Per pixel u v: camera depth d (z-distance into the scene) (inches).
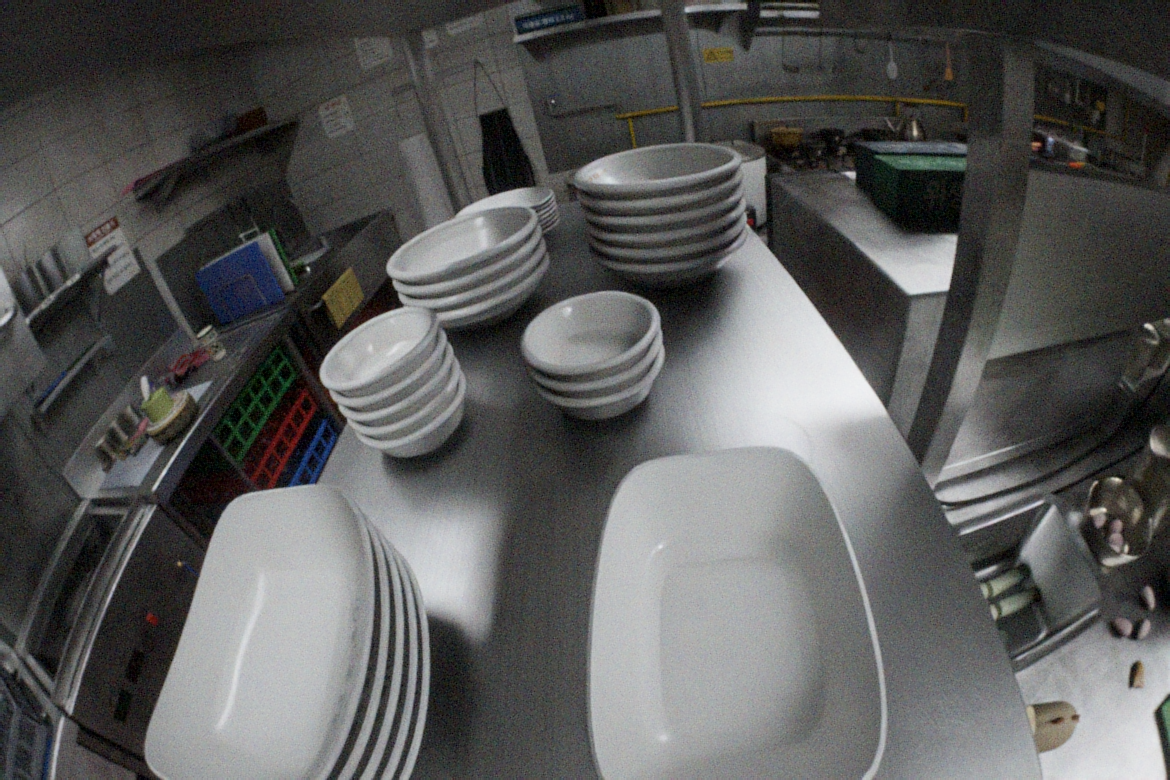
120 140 40.09
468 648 8.59
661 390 13.71
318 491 7.69
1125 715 6.39
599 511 10.82
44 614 20.81
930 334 13.22
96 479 36.76
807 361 13.37
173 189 54.98
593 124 87.57
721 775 3.84
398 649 6.67
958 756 4.62
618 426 12.91
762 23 72.09
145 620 26.30
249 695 5.77
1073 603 10.27
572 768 6.40
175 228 56.63
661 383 13.95
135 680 22.03
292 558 7.75
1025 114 5.65
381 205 96.37
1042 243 7.66
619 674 5.22
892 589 7.60
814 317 15.02
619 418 13.15
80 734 12.38
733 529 6.72
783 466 6.50
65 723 11.18
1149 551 10.78
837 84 79.14
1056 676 9.91
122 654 21.87
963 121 79.64
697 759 4.28
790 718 4.56
